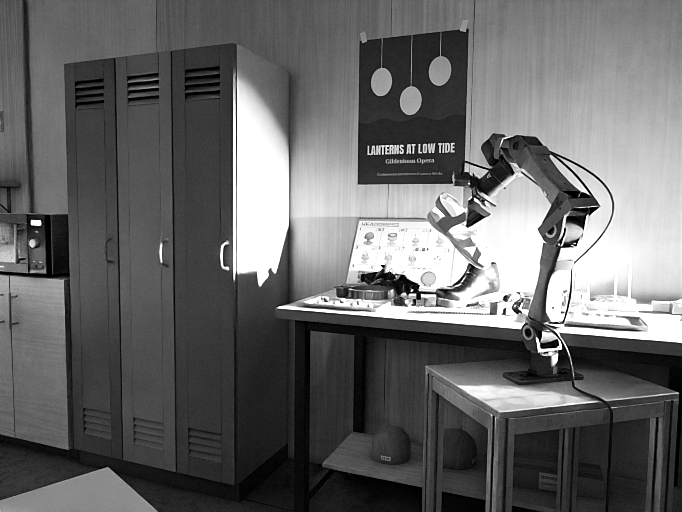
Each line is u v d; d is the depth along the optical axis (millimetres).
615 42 1946
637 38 1920
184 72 2092
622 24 1934
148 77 2169
